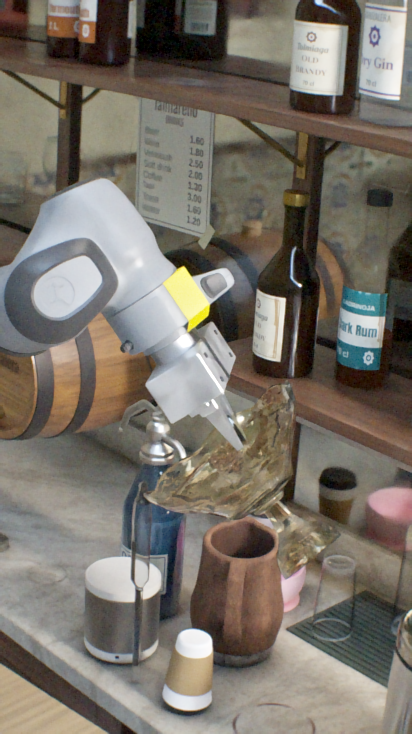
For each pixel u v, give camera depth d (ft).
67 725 4.874
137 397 6.604
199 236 6.818
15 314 3.881
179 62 6.659
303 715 5.265
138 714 5.215
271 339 5.691
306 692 5.432
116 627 5.464
